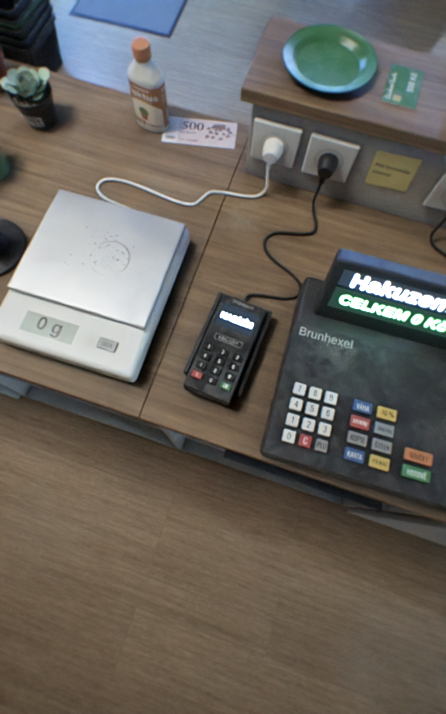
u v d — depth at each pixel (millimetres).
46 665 1312
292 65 645
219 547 1436
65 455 1524
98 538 1436
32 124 831
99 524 1450
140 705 1285
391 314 618
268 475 1425
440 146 631
